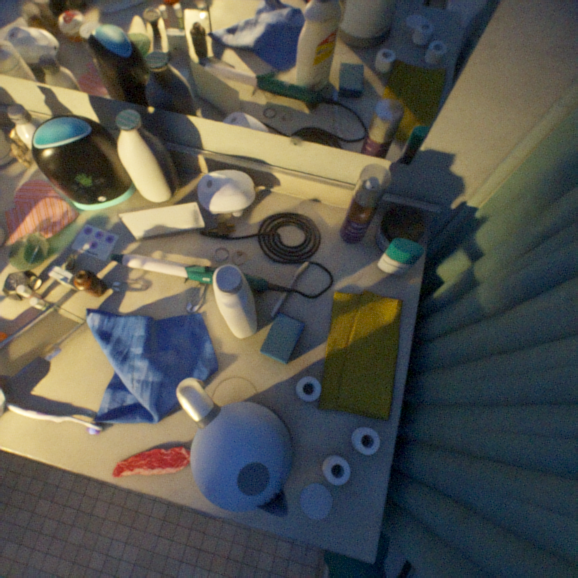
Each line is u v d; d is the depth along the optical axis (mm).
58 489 1464
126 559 1393
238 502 487
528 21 438
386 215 782
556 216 446
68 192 796
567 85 495
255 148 792
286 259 828
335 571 1092
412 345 894
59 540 1411
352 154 730
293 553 1399
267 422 525
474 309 608
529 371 423
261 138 758
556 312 400
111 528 1423
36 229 850
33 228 852
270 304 802
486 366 520
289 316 768
